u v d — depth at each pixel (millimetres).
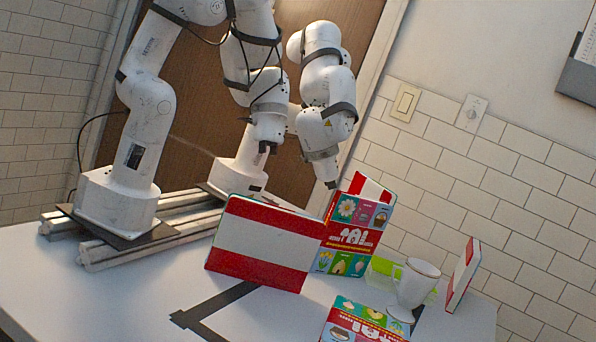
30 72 1802
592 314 1389
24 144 1919
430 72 1554
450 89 1533
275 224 953
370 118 1637
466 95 1514
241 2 873
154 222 963
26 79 1798
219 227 942
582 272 1397
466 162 1522
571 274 1411
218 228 943
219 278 953
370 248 1185
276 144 1021
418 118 1573
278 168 1791
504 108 1471
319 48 1068
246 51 943
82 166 2168
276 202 1425
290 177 1775
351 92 1029
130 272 849
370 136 1641
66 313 671
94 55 2062
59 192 2213
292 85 1748
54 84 1934
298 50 1152
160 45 935
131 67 912
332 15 1671
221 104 1869
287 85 1021
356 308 970
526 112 1445
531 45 1423
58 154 2114
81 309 695
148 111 840
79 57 1992
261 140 1008
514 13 1435
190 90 1922
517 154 1458
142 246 902
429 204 1578
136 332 696
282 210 966
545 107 1421
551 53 1401
